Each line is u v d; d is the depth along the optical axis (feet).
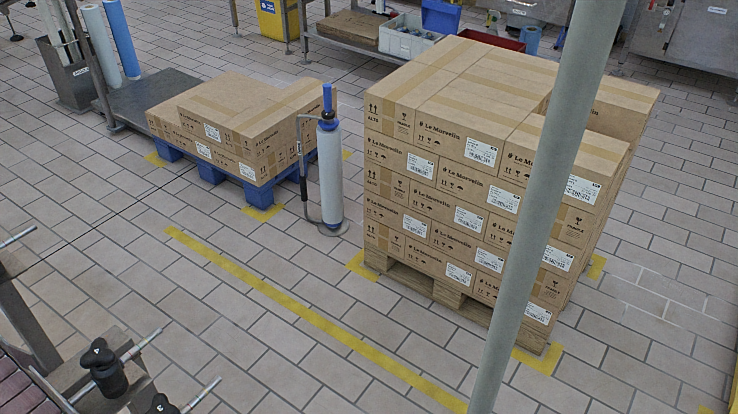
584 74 0.938
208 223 8.032
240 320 6.631
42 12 9.288
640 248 7.676
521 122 5.155
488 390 1.643
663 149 9.687
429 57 6.287
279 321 6.624
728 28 10.314
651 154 9.557
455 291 6.518
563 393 5.884
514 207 5.257
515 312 1.386
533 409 5.735
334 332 6.499
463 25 14.283
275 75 11.891
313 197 8.534
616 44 13.382
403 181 6.005
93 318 6.636
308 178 8.926
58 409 2.492
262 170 7.831
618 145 4.846
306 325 6.579
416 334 6.486
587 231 4.904
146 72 11.971
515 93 5.605
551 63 6.186
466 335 6.480
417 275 7.143
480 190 5.402
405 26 11.051
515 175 5.043
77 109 10.571
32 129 10.071
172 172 9.032
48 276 7.176
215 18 14.561
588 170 4.562
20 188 8.664
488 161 5.141
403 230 6.472
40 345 4.960
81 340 6.380
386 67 12.245
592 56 0.916
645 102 5.477
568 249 5.143
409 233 6.436
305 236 7.825
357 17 12.050
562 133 1.022
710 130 10.213
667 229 7.998
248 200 8.334
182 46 13.092
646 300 6.923
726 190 8.753
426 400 5.810
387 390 5.900
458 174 5.461
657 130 10.197
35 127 10.127
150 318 6.644
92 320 6.612
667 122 10.432
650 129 10.223
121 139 9.819
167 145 8.982
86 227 7.943
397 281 7.130
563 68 0.961
